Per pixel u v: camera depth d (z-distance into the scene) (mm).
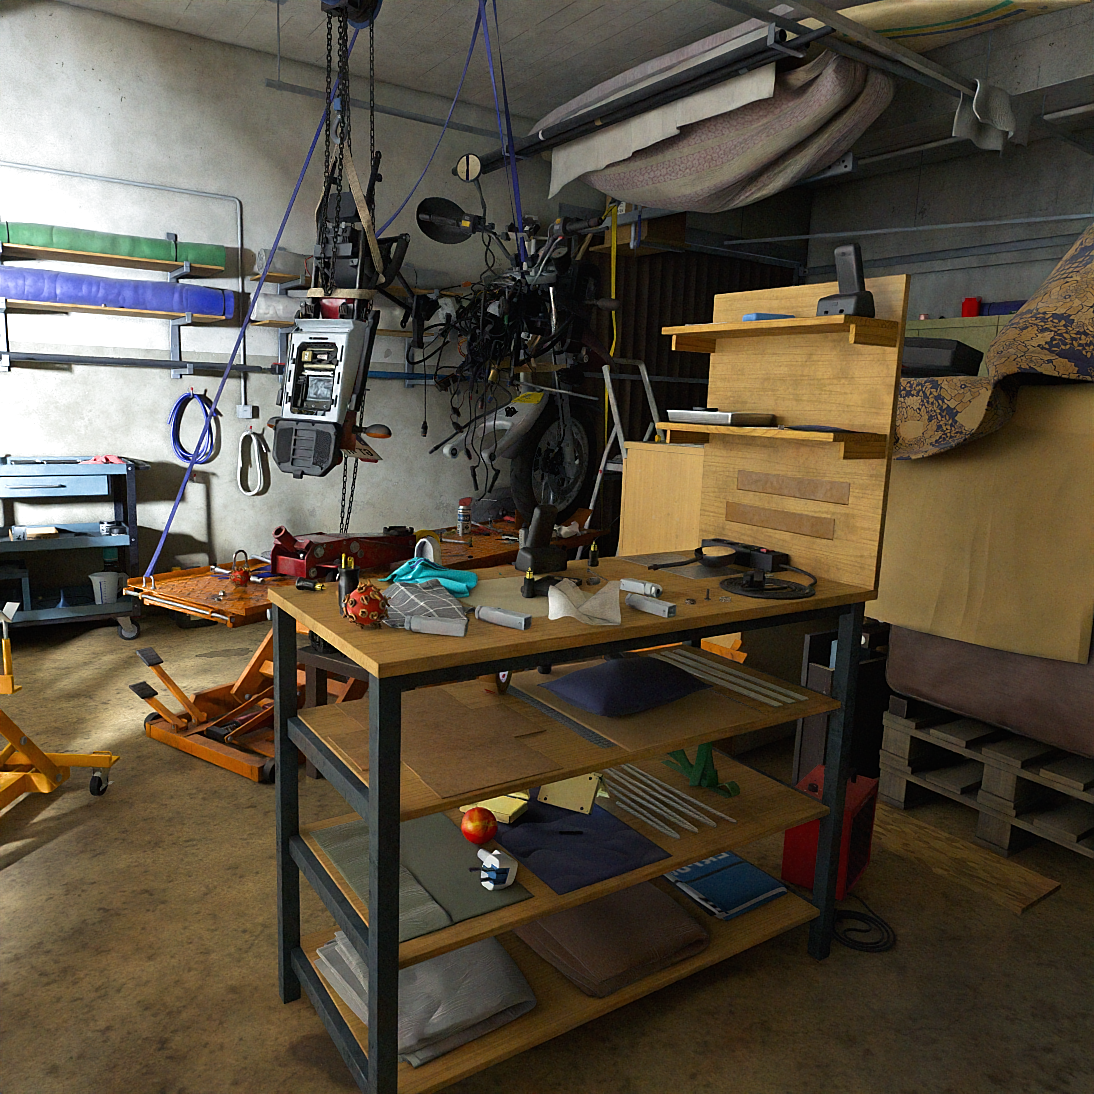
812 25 3206
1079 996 1820
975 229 5690
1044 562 2195
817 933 1903
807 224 6764
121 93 4082
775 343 1950
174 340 4366
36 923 1937
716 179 3840
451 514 5425
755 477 2024
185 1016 1668
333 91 3339
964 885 2222
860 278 1678
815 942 1909
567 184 5507
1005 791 2367
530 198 5376
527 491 4106
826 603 1699
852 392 1789
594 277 3933
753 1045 1647
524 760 1451
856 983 1835
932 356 2477
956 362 2464
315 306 3169
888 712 2645
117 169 4122
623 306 5899
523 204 5355
